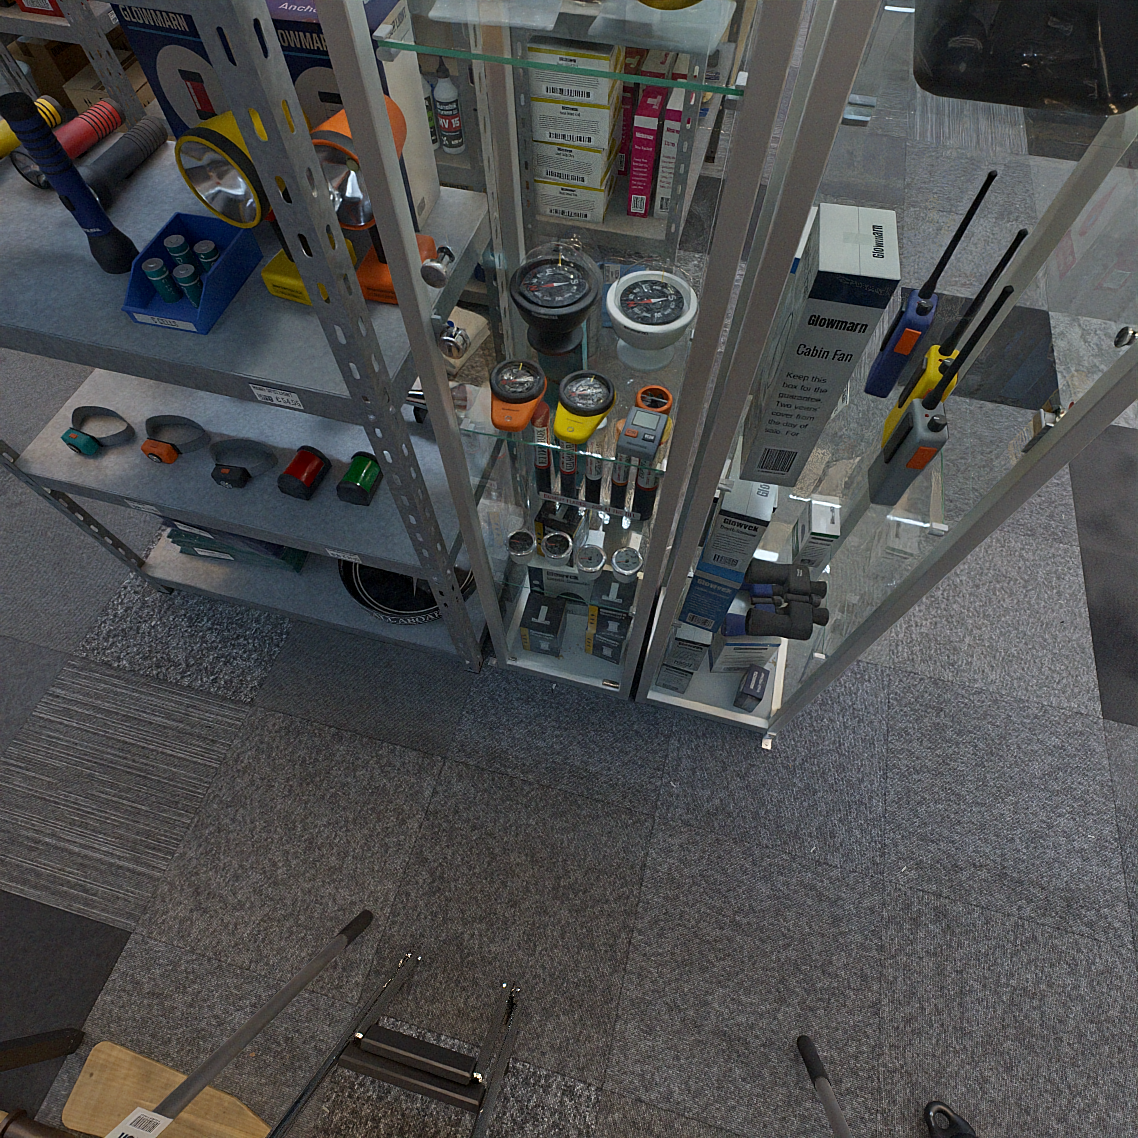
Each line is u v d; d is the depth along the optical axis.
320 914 1.343
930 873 1.384
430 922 1.336
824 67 0.407
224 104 0.840
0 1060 1.059
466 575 1.613
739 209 0.492
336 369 0.802
